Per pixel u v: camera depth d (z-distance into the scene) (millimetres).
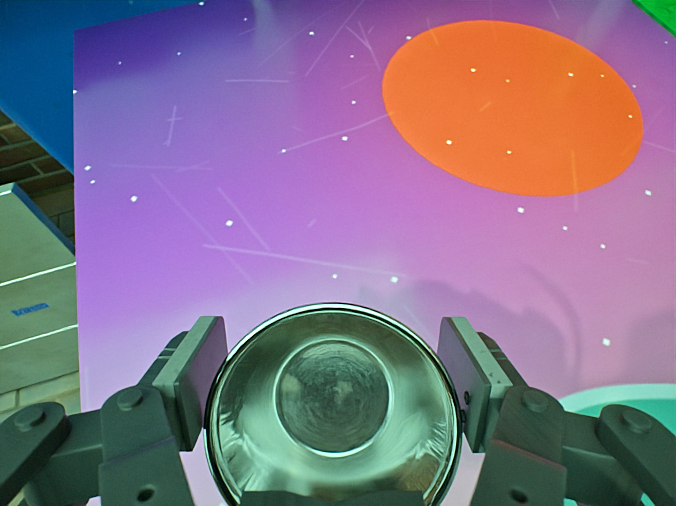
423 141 332
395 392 127
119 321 259
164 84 375
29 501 74
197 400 98
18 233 676
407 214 296
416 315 258
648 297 260
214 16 430
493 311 258
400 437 120
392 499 60
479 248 281
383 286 268
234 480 104
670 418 223
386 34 407
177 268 278
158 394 81
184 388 89
